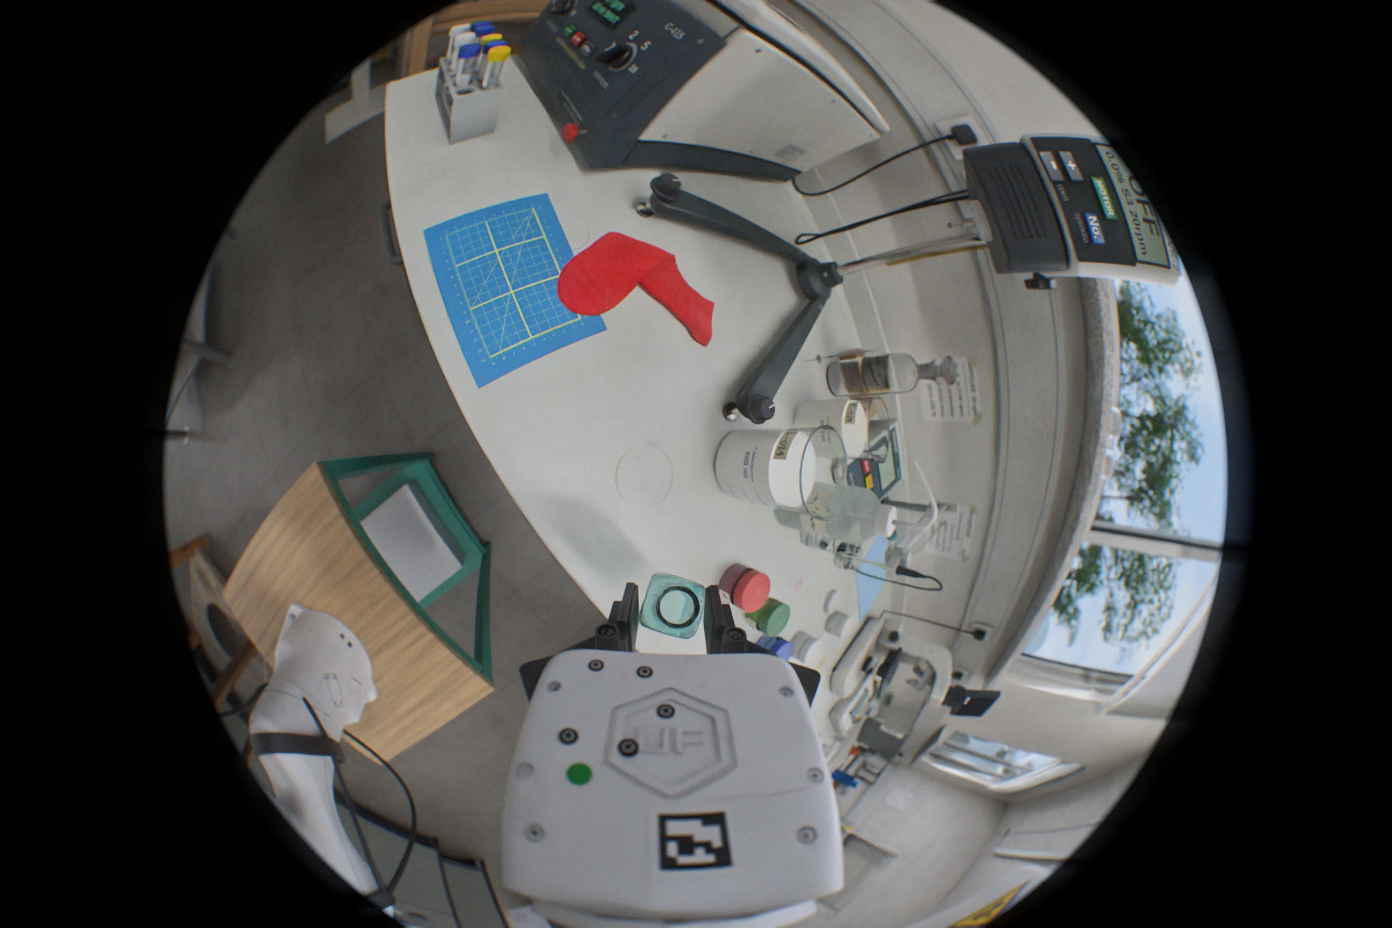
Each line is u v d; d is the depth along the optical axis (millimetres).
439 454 804
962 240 200
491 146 138
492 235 177
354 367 546
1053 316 208
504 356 210
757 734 70
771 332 398
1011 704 583
